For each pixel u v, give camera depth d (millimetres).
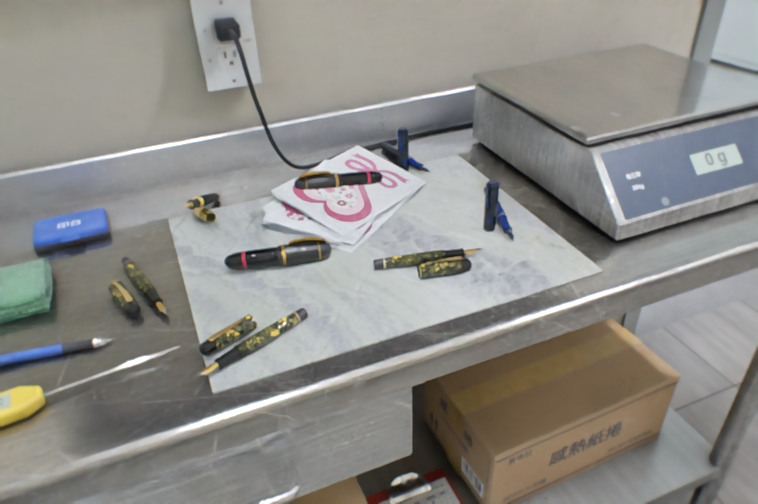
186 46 829
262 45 867
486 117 922
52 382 573
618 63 932
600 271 680
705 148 764
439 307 639
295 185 798
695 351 1690
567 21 1043
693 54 1185
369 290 667
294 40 881
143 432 520
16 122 797
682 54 1184
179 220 805
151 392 558
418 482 1118
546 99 820
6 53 753
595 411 1038
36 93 788
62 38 767
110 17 776
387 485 1129
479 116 940
